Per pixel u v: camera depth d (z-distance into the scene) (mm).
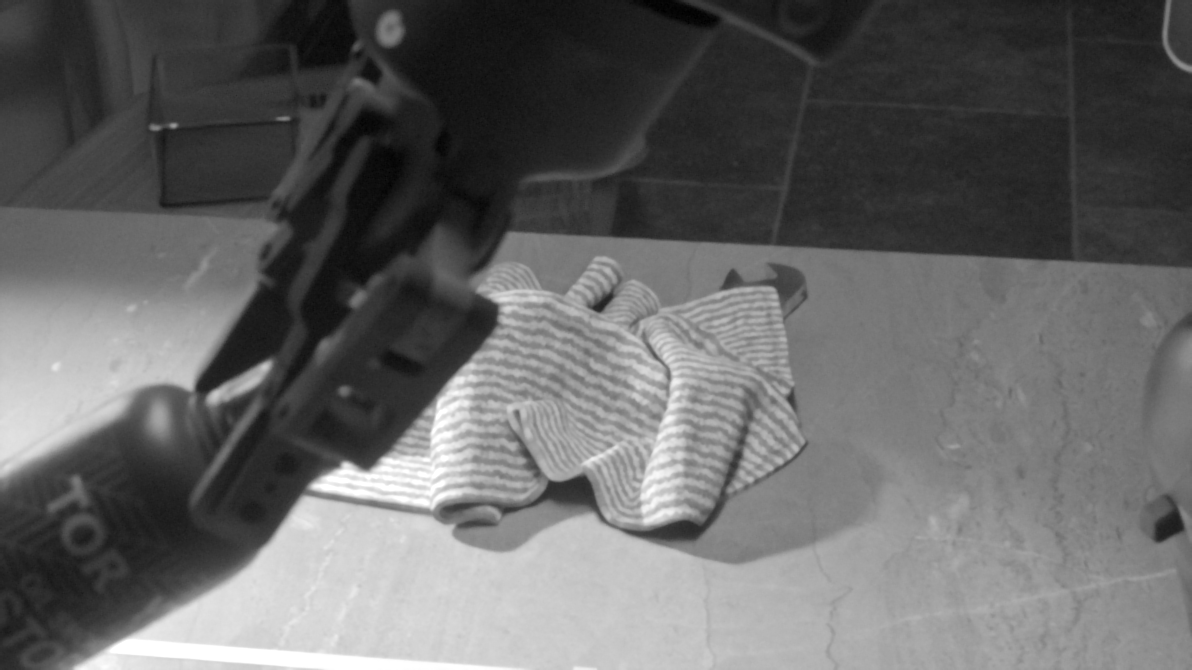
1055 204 3272
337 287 602
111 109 2563
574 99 511
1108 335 1480
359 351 507
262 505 558
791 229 3218
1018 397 1417
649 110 528
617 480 1320
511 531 1302
